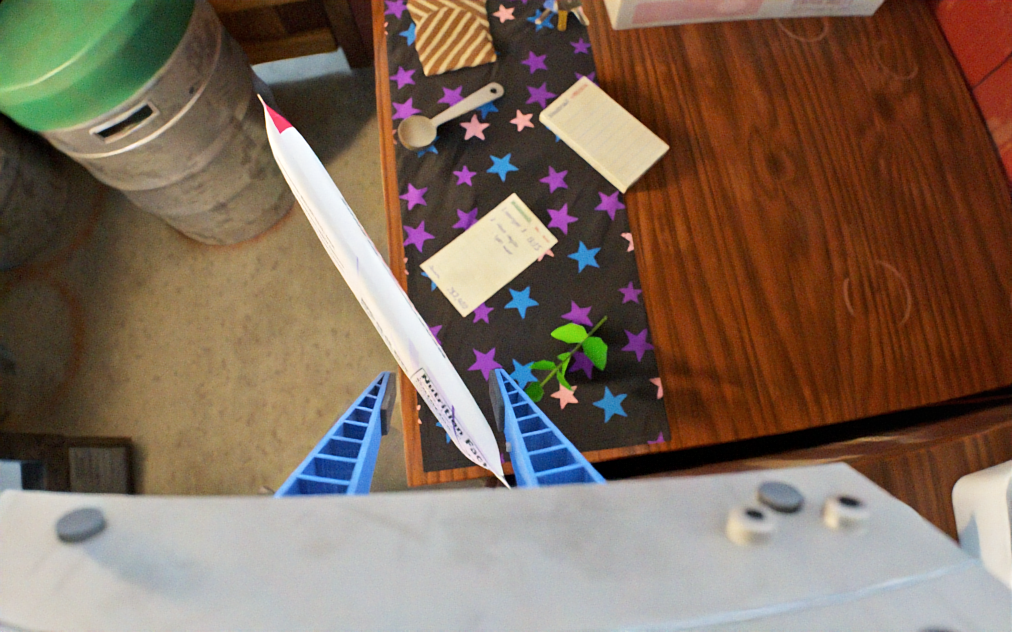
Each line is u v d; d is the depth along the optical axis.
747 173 0.546
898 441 0.416
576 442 0.482
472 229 0.529
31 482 0.790
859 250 0.527
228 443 1.110
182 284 1.194
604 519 0.063
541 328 0.506
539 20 0.587
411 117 0.536
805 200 0.540
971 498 0.321
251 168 1.034
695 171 0.546
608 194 0.539
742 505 0.061
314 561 0.054
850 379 0.496
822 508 0.064
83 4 0.626
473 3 0.593
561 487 0.070
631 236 0.529
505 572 0.053
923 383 0.494
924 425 0.493
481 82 0.570
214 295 1.187
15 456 0.733
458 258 0.522
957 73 0.585
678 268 0.521
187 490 1.086
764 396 0.492
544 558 0.056
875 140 0.558
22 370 1.144
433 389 0.157
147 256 1.210
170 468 1.096
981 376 0.496
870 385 0.494
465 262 0.521
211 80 0.831
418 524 0.061
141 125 0.765
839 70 0.580
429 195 0.538
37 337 1.163
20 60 0.607
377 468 1.089
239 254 1.211
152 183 0.897
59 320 1.173
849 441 0.490
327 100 1.306
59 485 0.819
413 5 0.593
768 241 0.529
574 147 0.546
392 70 0.574
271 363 1.151
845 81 0.576
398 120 0.559
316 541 0.057
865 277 0.520
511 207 0.534
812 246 0.528
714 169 0.547
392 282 0.162
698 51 0.582
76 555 0.051
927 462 0.352
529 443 0.134
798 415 0.488
